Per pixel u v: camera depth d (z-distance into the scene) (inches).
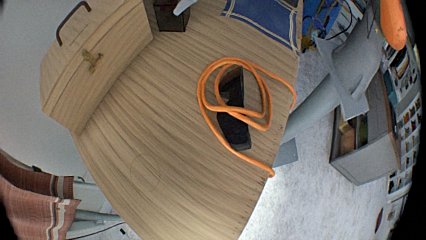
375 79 19.50
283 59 12.99
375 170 17.14
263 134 10.08
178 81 11.76
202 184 8.78
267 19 15.50
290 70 12.47
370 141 17.90
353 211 27.28
